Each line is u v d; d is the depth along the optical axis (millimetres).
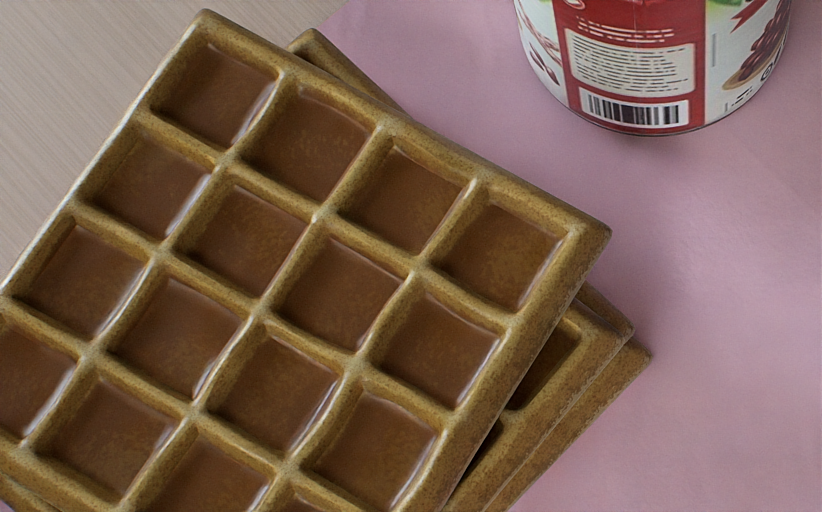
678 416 660
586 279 676
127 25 712
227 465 599
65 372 610
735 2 605
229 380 604
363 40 707
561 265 611
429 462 592
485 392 599
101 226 620
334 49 675
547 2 612
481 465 607
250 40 639
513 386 608
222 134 635
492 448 608
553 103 698
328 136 634
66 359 611
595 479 653
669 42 614
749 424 658
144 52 708
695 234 681
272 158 632
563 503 651
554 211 617
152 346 612
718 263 677
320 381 607
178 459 598
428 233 622
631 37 610
